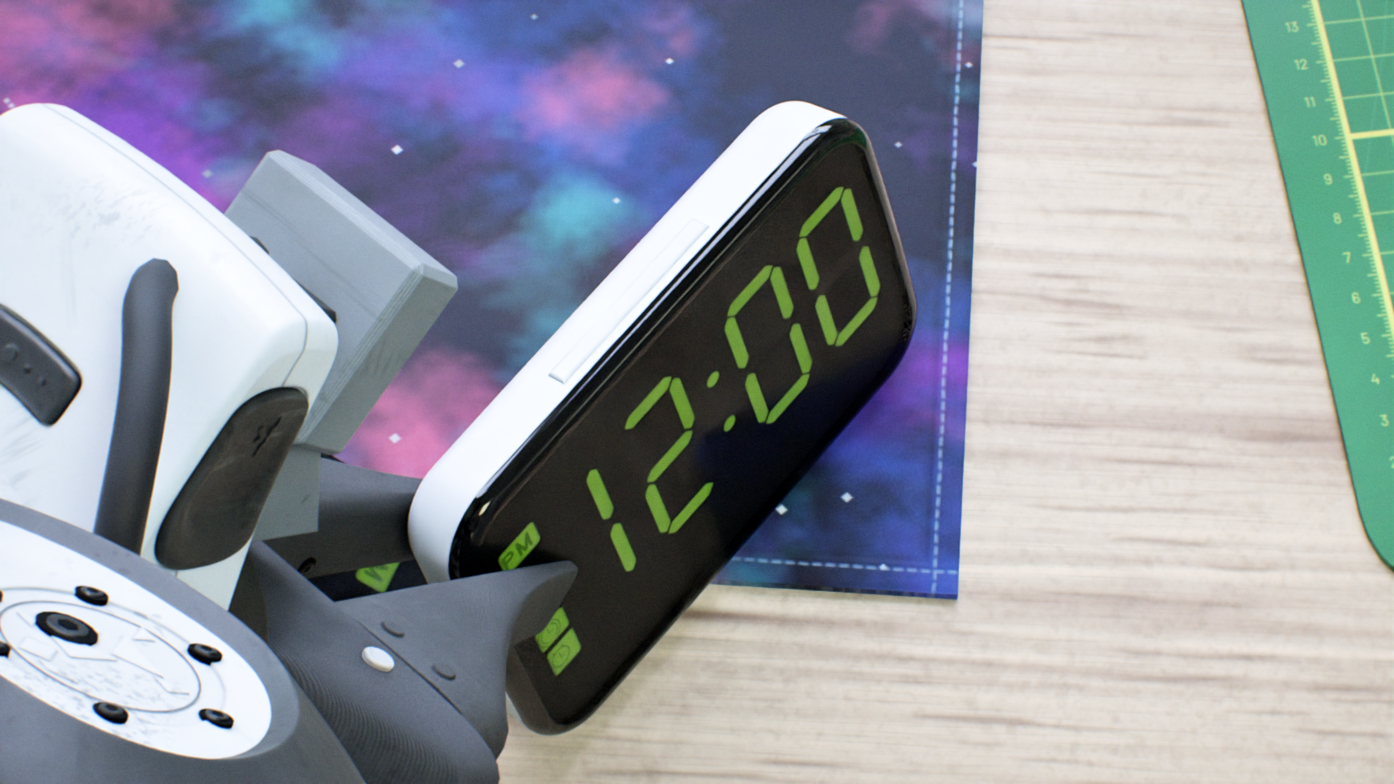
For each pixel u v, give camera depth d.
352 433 0.604
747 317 0.739
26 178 0.554
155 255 0.544
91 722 0.436
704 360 0.734
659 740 0.763
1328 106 0.827
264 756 0.446
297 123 0.825
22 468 0.544
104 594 0.471
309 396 0.554
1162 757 0.761
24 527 0.485
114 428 0.523
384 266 0.590
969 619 0.775
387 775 0.612
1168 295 0.809
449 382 0.796
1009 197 0.819
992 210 0.818
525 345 0.800
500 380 0.797
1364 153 0.822
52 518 0.486
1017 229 0.816
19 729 0.427
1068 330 0.805
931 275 0.808
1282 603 0.776
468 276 0.808
